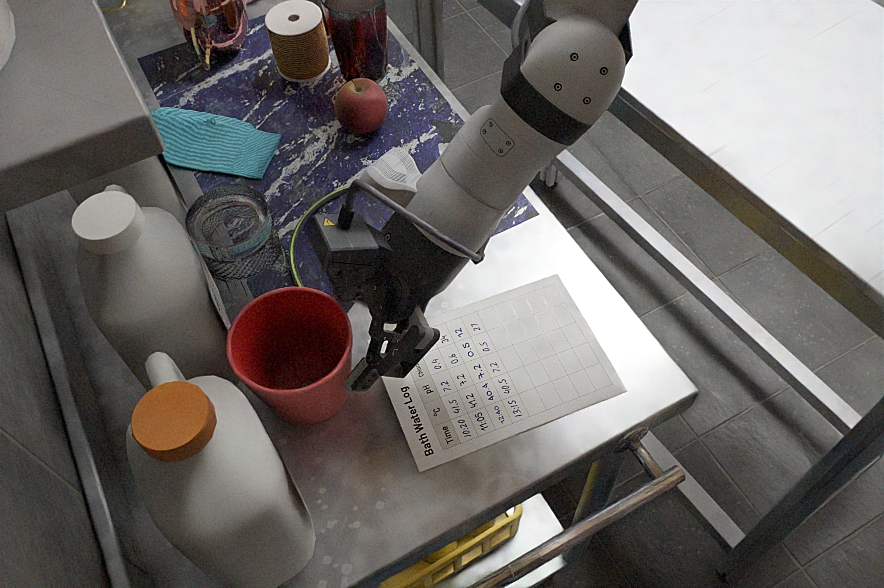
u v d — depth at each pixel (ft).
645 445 4.718
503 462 2.241
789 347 5.591
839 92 3.071
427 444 2.274
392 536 2.129
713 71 3.165
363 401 2.367
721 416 5.300
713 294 5.332
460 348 2.457
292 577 2.074
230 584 1.894
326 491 2.208
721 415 5.304
